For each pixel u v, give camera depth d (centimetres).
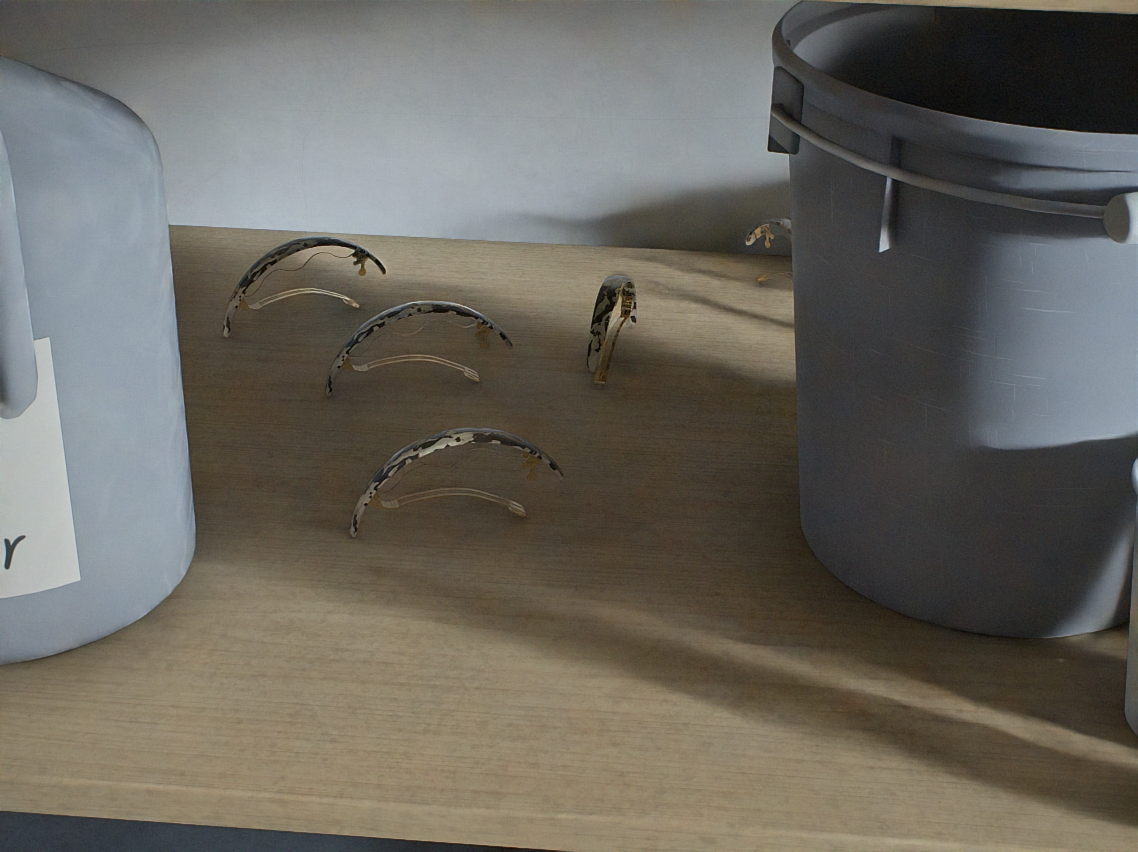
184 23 115.4
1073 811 69.2
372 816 69.1
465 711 73.9
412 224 120.7
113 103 75.1
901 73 86.1
